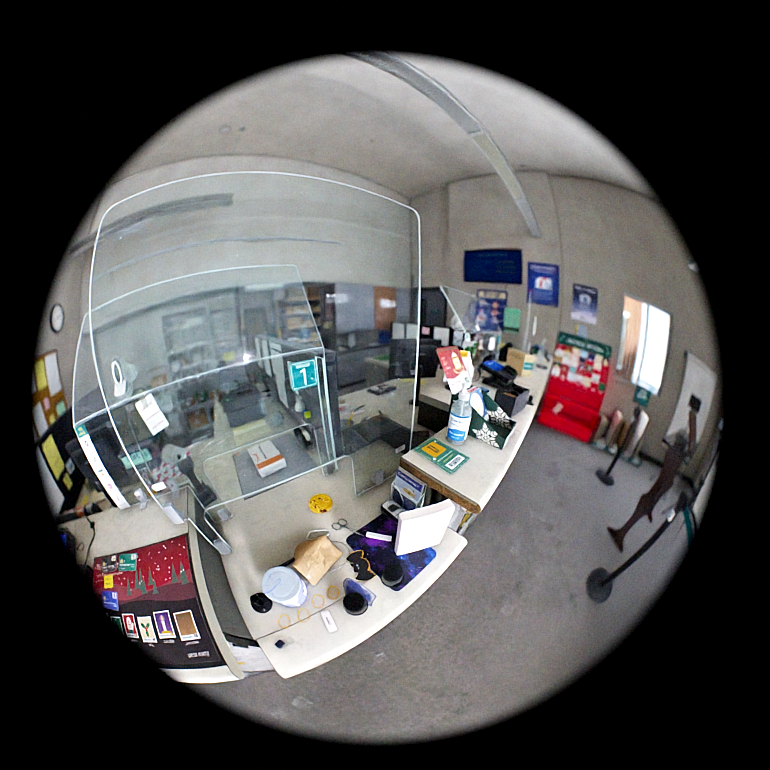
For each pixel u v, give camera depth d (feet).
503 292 9.225
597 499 3.847
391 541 1.652
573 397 7.568
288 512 1.913
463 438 2.058
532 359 4.278
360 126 3.576
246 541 1.478
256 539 1.529
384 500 2.146
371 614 0.999
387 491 2.271
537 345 7.983
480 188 7.121
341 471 2.580
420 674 1.202
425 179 8.294
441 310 13.586
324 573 1.307
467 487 1.539
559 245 5.709
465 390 1.934
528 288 8.050
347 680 1.099
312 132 3.579
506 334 9.936
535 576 2.612
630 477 3.852
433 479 1.683
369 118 3.021
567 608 1.432
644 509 1.534
